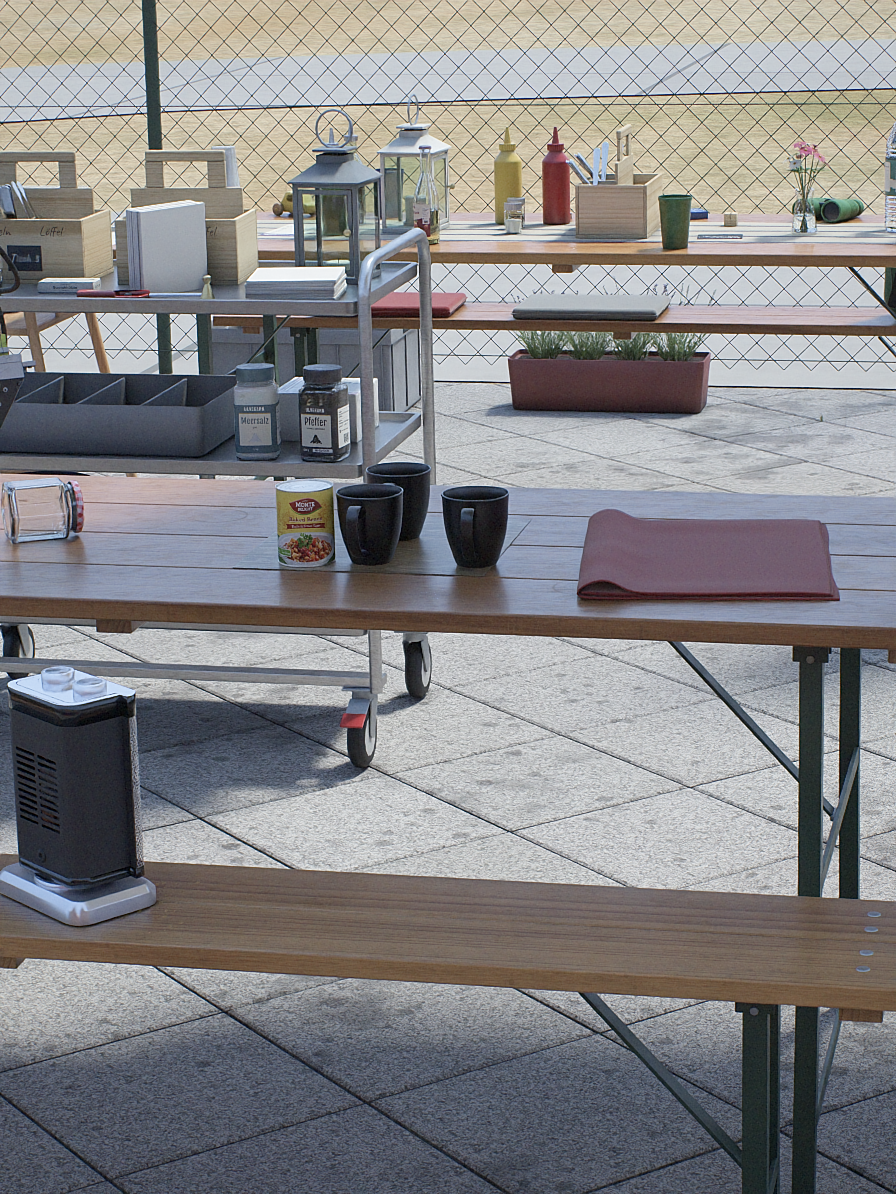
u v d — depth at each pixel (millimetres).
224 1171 3789
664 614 3499
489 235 6843
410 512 3868
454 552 3738
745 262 6463
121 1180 3771
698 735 5566
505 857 4928
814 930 3282
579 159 6840
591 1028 4225
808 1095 3625
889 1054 4101
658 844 4975
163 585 3695
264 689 5940
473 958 3225
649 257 6508
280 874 3502
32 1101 4016
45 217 5649
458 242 6755
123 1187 3756
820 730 3530
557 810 5158
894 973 3153
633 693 5848
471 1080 4047
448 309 7522
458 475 7885
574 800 5209
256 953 3264
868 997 3120
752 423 8482
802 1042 3617
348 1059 4127
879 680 5898
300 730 5658
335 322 7580
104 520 4059
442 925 3325
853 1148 3810
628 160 6843
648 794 5234
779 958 3203
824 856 3665
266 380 5356
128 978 4442
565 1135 3868
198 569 3772
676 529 3895
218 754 5522
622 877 4823
